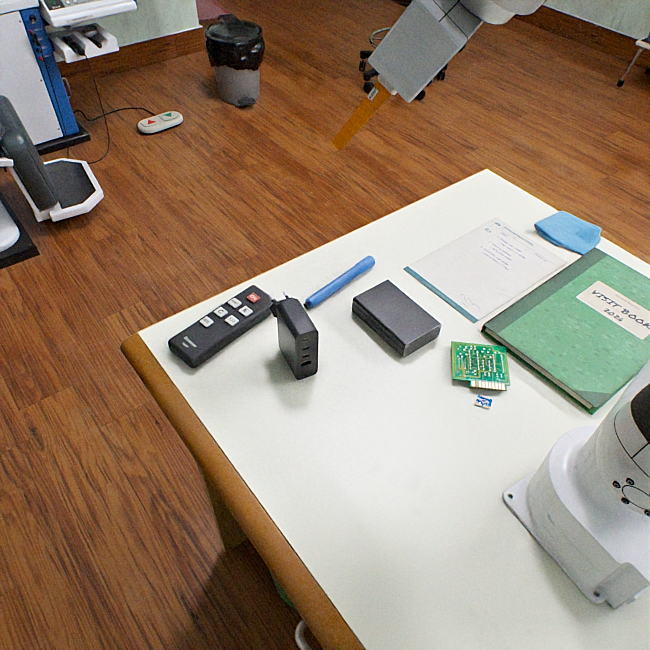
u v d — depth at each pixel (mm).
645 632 507
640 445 311
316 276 815
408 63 349
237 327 720
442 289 799
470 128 2606
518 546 557
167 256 1972
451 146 2497
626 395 366
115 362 1653
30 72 2197
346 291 795
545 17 3383
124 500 1369
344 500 586
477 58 3128
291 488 594
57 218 1979
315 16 3510
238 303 743
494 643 499
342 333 742
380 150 2465
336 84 2886
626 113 2728
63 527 1322
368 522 571
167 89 2819
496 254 852
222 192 2235
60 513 1344
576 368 688
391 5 3661
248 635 1175
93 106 2689
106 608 1205
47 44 2174
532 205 940
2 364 1641
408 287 803
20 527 1320
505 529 568
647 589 505
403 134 2560
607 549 481
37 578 1244
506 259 845
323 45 3214
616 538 487
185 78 2905
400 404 668
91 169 2329
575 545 514
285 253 1993
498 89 2878
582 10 3208
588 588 524
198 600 1219
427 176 2334
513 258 847
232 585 1241
